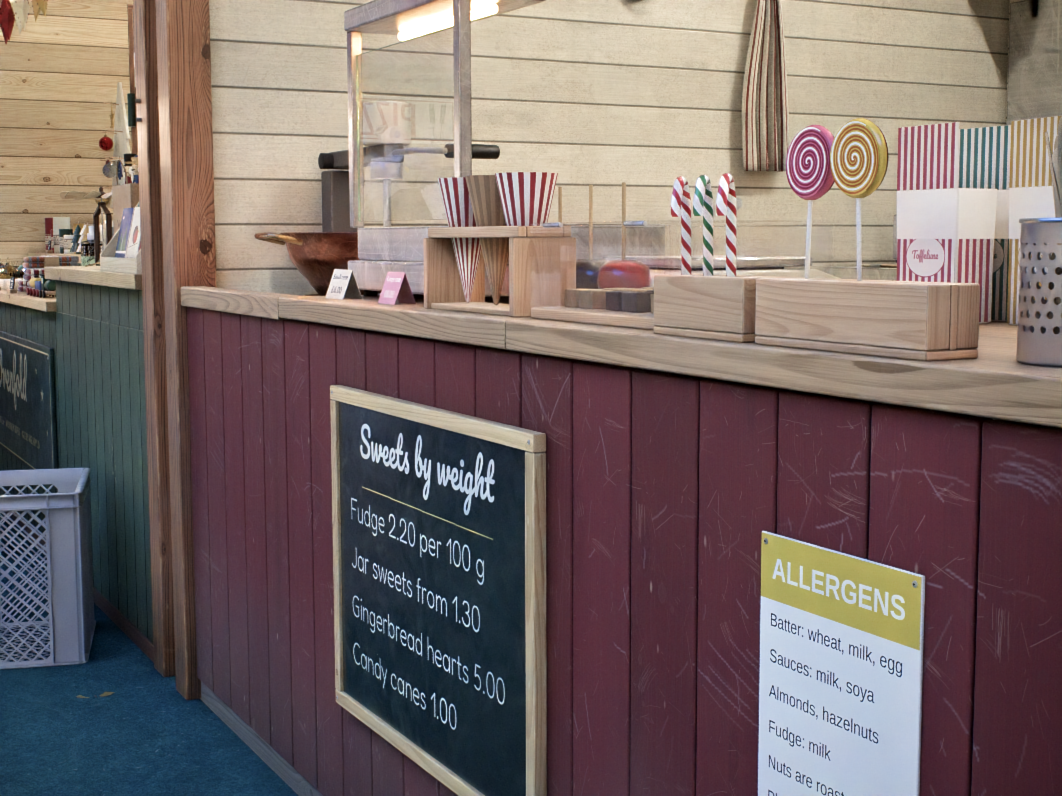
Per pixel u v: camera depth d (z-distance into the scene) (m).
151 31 3.162
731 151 3.708
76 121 6.416
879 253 3.967
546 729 1.751
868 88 3.896
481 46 3.356
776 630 1.341
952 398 1.119
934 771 1.175
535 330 1.698
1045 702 1.069
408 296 2.206
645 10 3.551
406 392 2.068
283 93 3.148
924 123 3.998
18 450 4.918
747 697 1.392
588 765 1.668
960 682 1.144
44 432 4.473
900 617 1.195
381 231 2.395
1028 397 1.052
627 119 3.556
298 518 2.504
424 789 2.088
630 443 1.555
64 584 3.402
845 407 1.246
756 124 3.672
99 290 3.747
